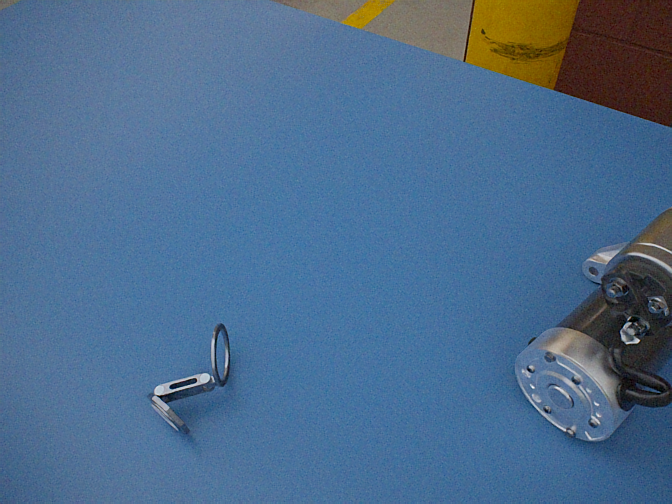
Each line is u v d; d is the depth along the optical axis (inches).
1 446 21.33
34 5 42.76
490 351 23.54
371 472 20.51
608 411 18.96
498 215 28.38
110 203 29.35
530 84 35.33
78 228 28.28
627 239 27.25
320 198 29.33
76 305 25.34
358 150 31.66
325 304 25.16
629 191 29.29
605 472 20.38
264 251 27.14
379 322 24.52
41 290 25.90
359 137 32.37
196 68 37.06
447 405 22.08
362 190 29.65
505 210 28.59
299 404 22.20
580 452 20.85
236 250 27.21
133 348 23.90
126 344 24.03
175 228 28.18
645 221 27.97
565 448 20.95
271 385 22.73
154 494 20.14
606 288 19.29
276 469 20.63
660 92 51.34
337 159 31.22
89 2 42.91
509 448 20.98
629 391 18.78
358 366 23.20
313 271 26.33
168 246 27.44
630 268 18.11
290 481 20.35
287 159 31.28
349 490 20.12
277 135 32.61
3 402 22.45
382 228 27.95
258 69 36.87
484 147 31.65
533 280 25.81
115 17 41.42
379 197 29.31
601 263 24.72
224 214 28.73
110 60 37.83
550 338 20.14
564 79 55.29
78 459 20.97
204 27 40.32
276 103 34.53
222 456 20.96
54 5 42.71
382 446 21.10
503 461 20.68
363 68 36.74
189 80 36.22
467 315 24.68
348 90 35.25
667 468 20.44
